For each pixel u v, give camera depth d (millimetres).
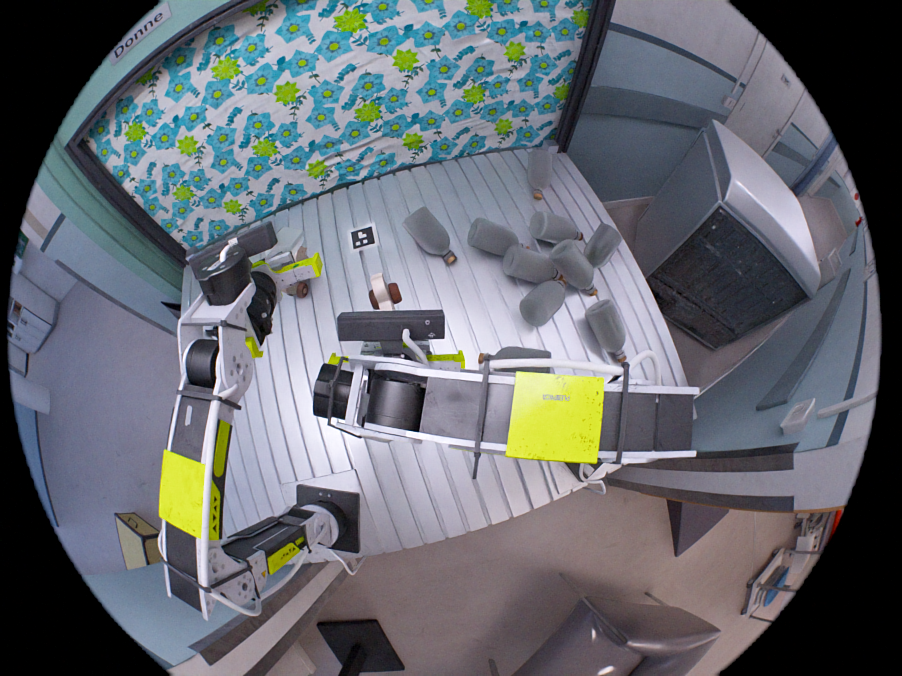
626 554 1166
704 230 902
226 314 259
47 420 1189
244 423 658
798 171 1487
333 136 686
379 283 489
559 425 239
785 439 358
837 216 2570
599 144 1185
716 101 842
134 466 1243
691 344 1498
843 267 978
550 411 245
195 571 161
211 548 186
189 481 203
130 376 1432
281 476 624
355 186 859
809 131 730
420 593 1145
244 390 289
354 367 350
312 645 990
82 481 1098
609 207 1744
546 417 244
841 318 485
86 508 1011
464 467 639
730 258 908
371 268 774
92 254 637
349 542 561
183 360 255
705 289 1150
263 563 271
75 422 1266
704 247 968
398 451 649
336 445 650
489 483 628
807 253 605
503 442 249
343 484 614
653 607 767
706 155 858
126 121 293
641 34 566
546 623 1063
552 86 671
